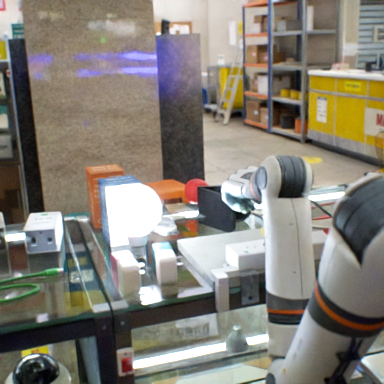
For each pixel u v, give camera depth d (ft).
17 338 2.558
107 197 3.413
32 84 11.006
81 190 11.862
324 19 23.845
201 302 2.818
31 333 2.573
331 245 1.921
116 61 11.406
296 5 25.981
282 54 26.593
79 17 10.964
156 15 36.362
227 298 2.802
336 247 1.890
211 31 37.168
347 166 19.258
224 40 35.132
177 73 12.818
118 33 11.277
